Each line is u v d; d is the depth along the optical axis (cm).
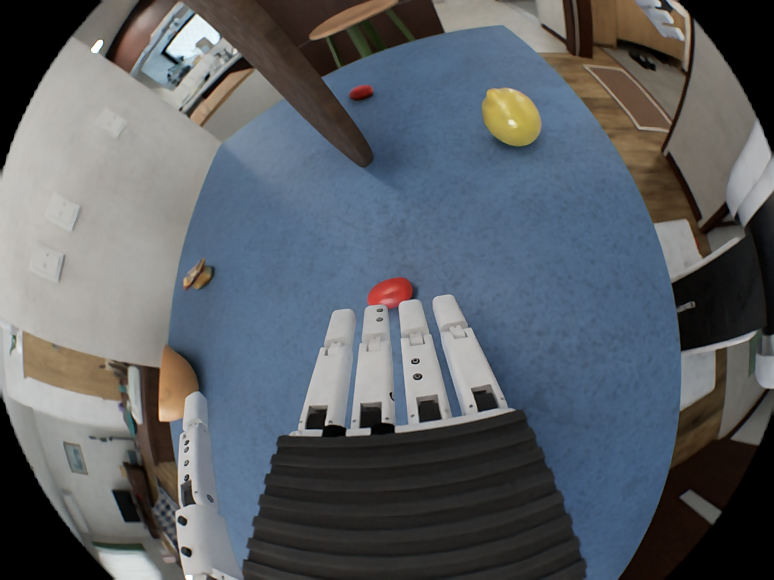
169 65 146.5
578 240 19.6
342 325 13.7
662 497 23.7
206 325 38.0
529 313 20.1
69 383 42.4
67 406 69.3
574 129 21.8
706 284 12.7
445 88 31.0
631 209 17.5
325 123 23.2
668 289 14.2
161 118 47.2
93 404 107.2
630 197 17.7
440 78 32.2
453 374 10.0
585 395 16.1
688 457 30.0
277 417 27.2
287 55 12.0
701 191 44.7
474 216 24.3
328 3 83.0
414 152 29.5
